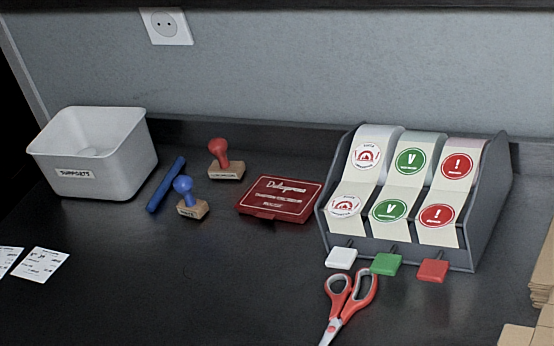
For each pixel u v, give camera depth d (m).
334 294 1.315
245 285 1.393
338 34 1.433
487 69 1.355
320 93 1.528
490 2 0.862
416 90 1.438
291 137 1.595
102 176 1.606
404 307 1.276
